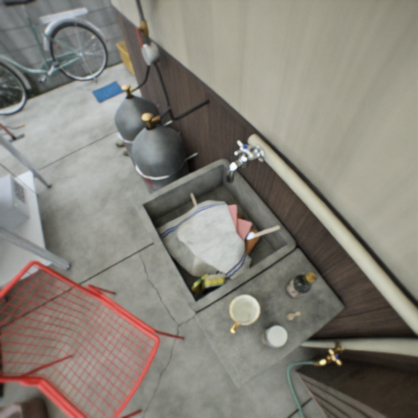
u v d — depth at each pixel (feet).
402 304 1.564
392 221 1.505
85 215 6.044
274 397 3.995
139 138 4.216
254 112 2.374
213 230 3.226
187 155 5.645
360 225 1.816
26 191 5.553
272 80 1.881
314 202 2.012
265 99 2.104
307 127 1.826
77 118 8.109
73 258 5.460
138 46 4.684
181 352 4.449
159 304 4.925
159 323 4.733
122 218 5.965
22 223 5.104
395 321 1.901
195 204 3.601
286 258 2.808
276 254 2.810
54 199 6.340
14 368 4.296
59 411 3.944
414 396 1.765
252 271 2.721
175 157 4.380
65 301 4.952
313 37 1.335
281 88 1.843
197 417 3.875
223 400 4.004
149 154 4.183
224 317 2.507
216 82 2.711
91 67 11.673
